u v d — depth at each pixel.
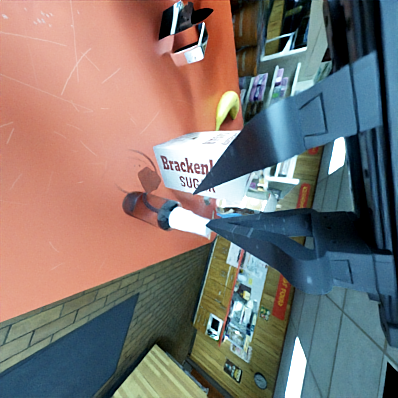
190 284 2.875
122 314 1.292
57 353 0.860
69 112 0.103
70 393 0.996
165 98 0.183
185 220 0.126
